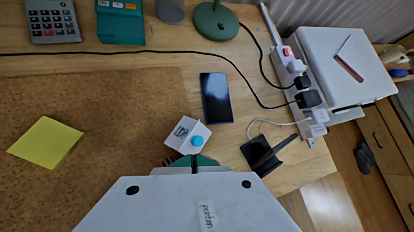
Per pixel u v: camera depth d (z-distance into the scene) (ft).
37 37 0.925
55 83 0.903
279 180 1.138
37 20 0.947
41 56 0.936
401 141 4.060
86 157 0.842
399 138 4.084
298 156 1.247
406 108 3.818
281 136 1.257
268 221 0.197
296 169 1.206
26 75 0.886
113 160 0.873
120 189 0.238
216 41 1.357
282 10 1.930
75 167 0.816
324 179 4.119
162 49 1.183
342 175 4.328
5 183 0.725
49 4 1.001
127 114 0.964
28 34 0.951
